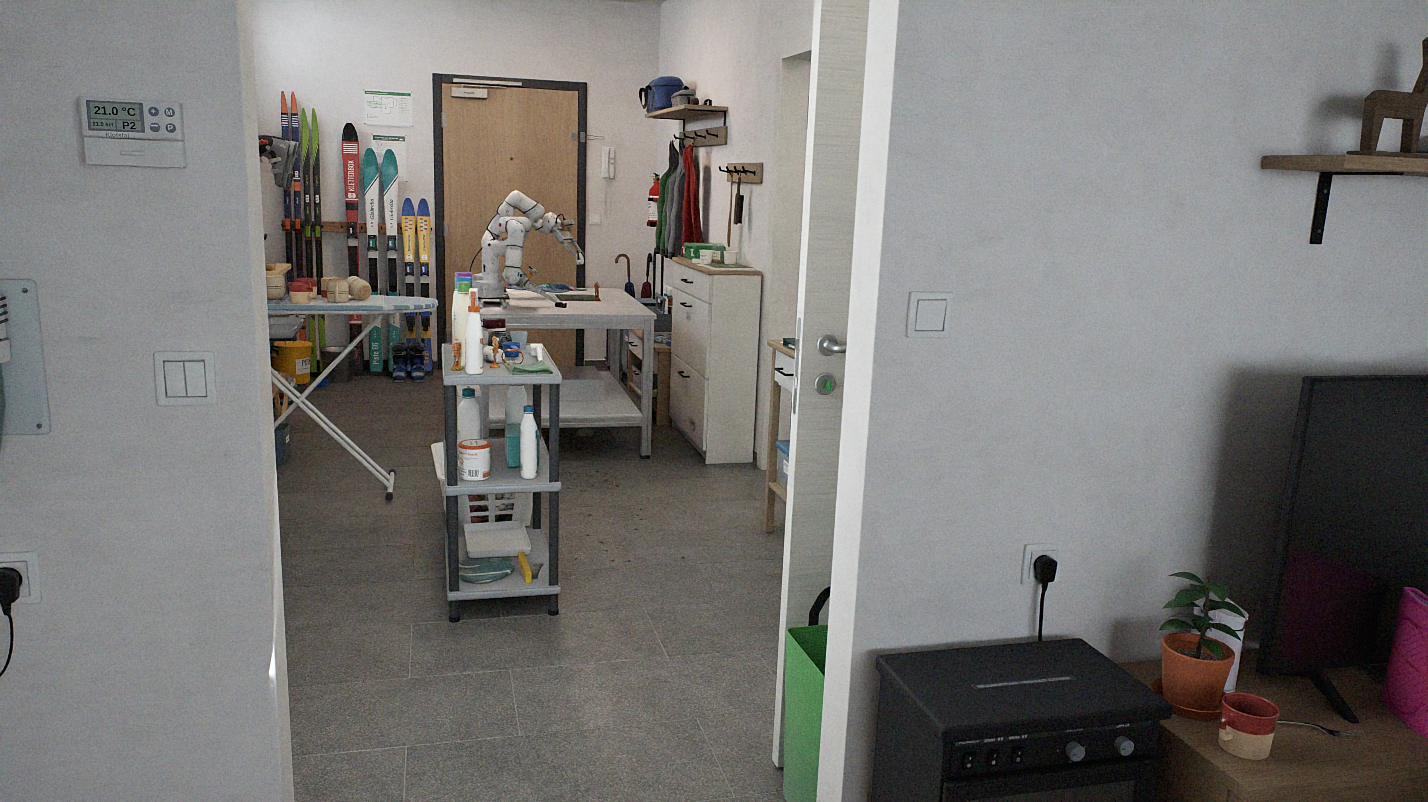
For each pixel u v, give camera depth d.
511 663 3.084
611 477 5.010
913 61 1.733
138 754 1.660
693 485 4.939
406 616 3.378
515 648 3.182
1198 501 2.080
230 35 1.473
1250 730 1.744
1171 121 1.879
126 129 1.437
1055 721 1.723
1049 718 1.722
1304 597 1.926
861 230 1.870
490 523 3.912
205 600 1.634
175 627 1.631
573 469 5.127
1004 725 1.700
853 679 1.967
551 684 2.967
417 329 7.441
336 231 7.082
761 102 5.168
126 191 1.482
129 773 1.663
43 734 1.616
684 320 5.633
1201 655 1.938
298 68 6.884
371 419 5.975
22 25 1.408
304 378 6.859
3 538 1.541
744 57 5.433
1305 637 1.948
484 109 7.218
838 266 2.332
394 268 7.183
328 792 2.417
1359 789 1.760
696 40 6.403
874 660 1.969
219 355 1.561
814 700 2.226
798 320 2.359
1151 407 2.003
